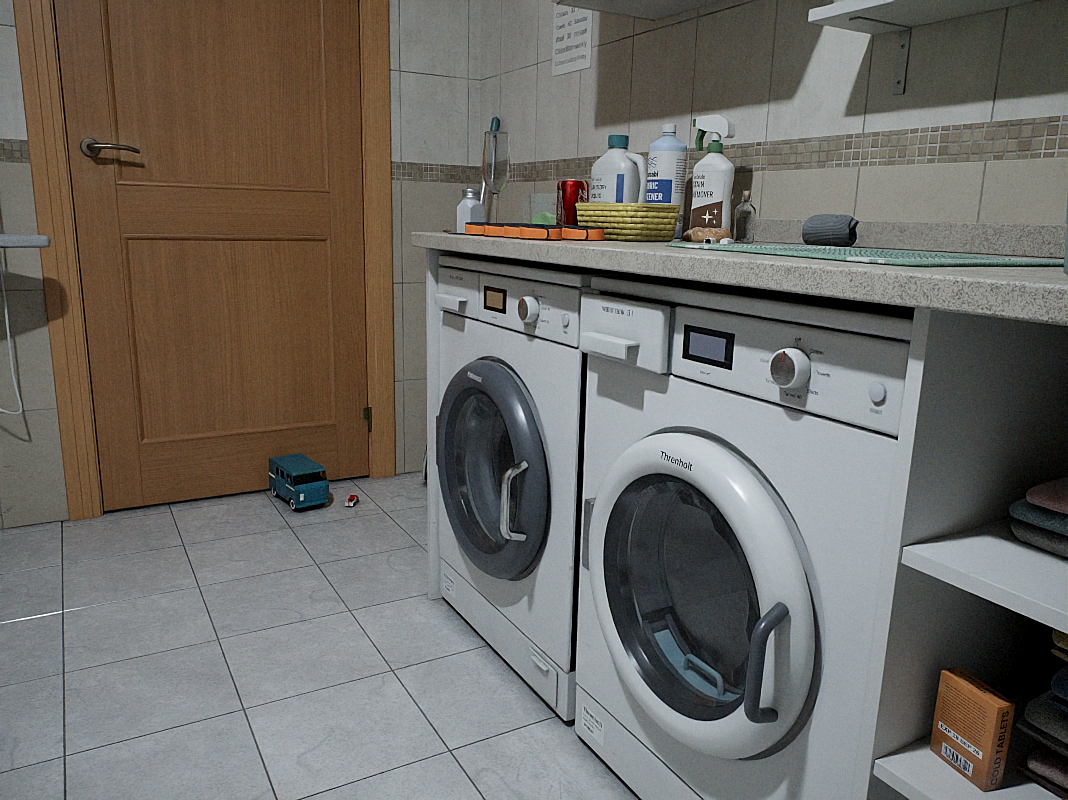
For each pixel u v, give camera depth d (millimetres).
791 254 1040
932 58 1398
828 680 964
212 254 2556
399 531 2475
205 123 2471
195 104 2447
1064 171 1231
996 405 874
